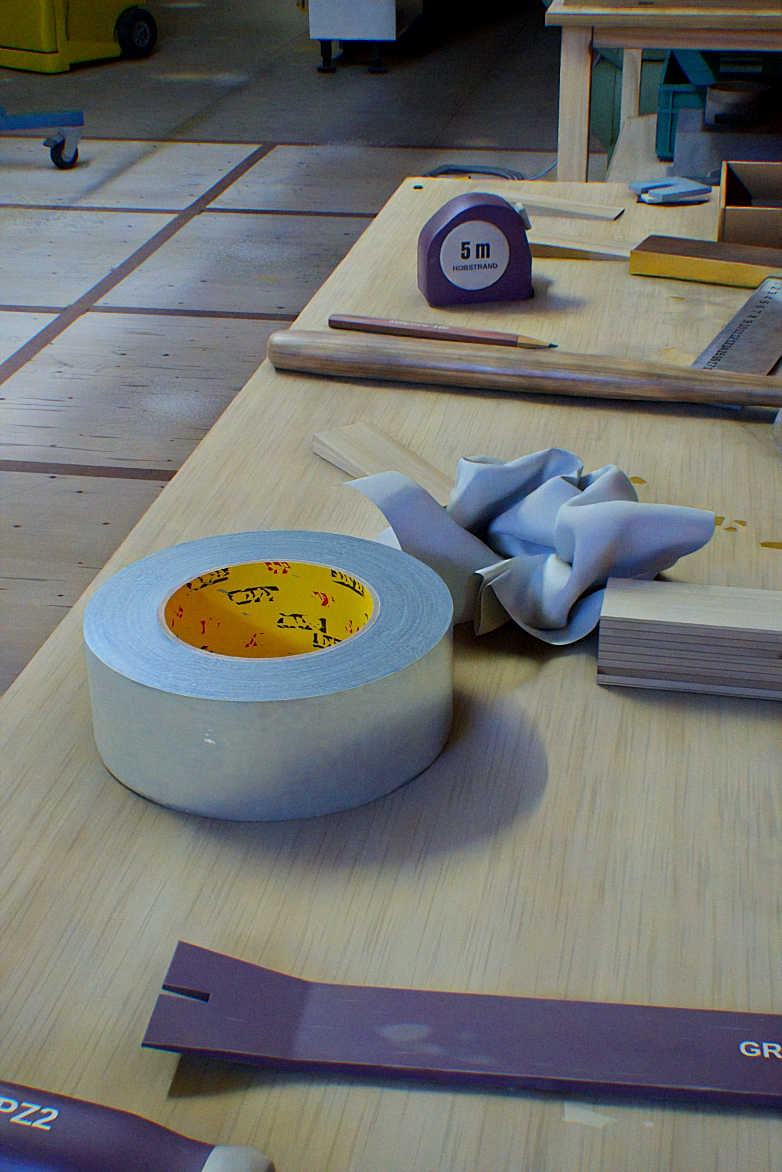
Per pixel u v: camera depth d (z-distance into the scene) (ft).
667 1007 1.554
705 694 2.101
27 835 1.846
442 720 1.966
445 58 22.338
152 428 10.193
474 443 2.872
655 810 1.873
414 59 22.298
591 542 2.150
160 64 22.205
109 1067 1.518
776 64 13.191
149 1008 1.588
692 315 3.504
